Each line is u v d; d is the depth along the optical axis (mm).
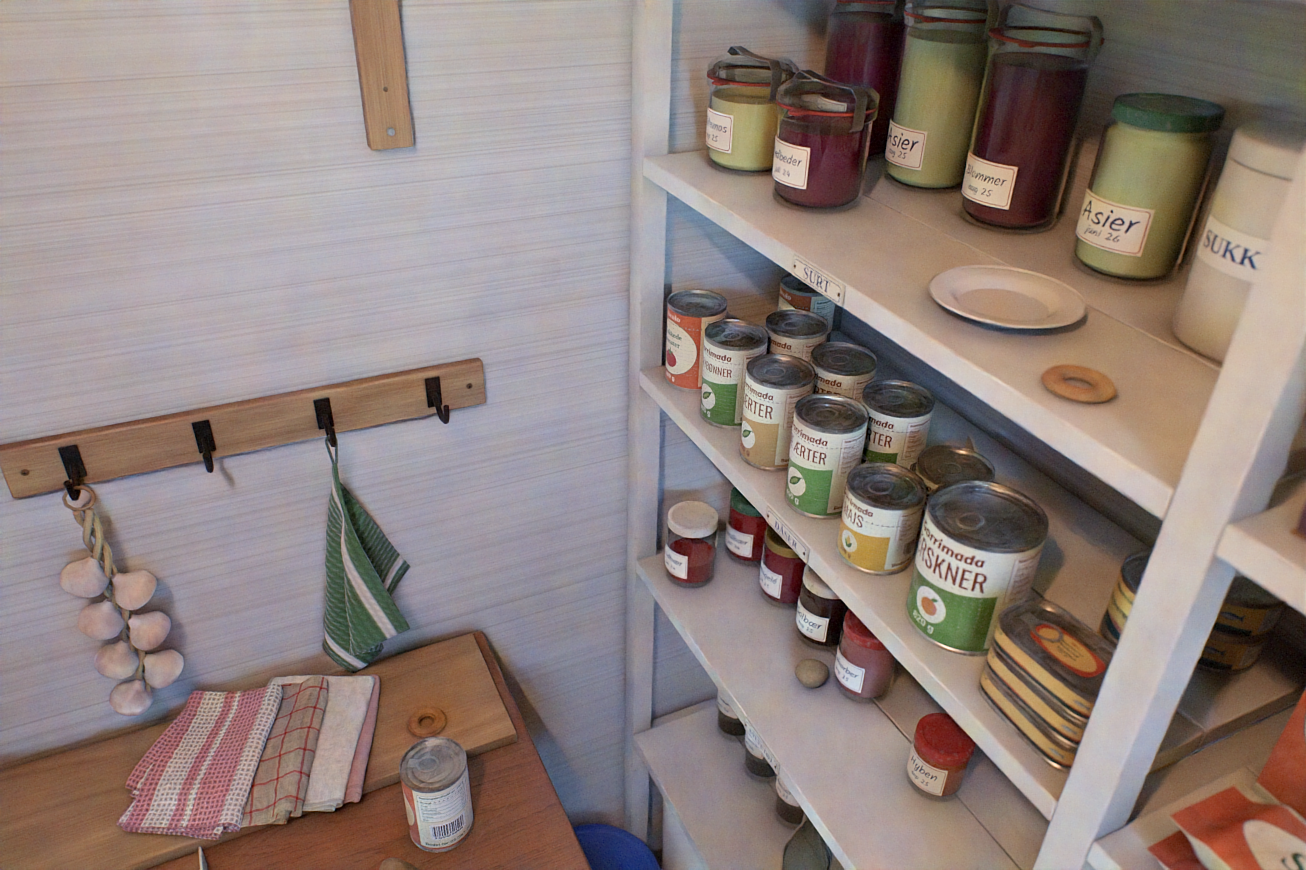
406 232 1085
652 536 1424
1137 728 621
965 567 789
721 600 1362
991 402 680
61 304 967
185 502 1127
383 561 1260
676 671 1671
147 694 1162
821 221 941
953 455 961
